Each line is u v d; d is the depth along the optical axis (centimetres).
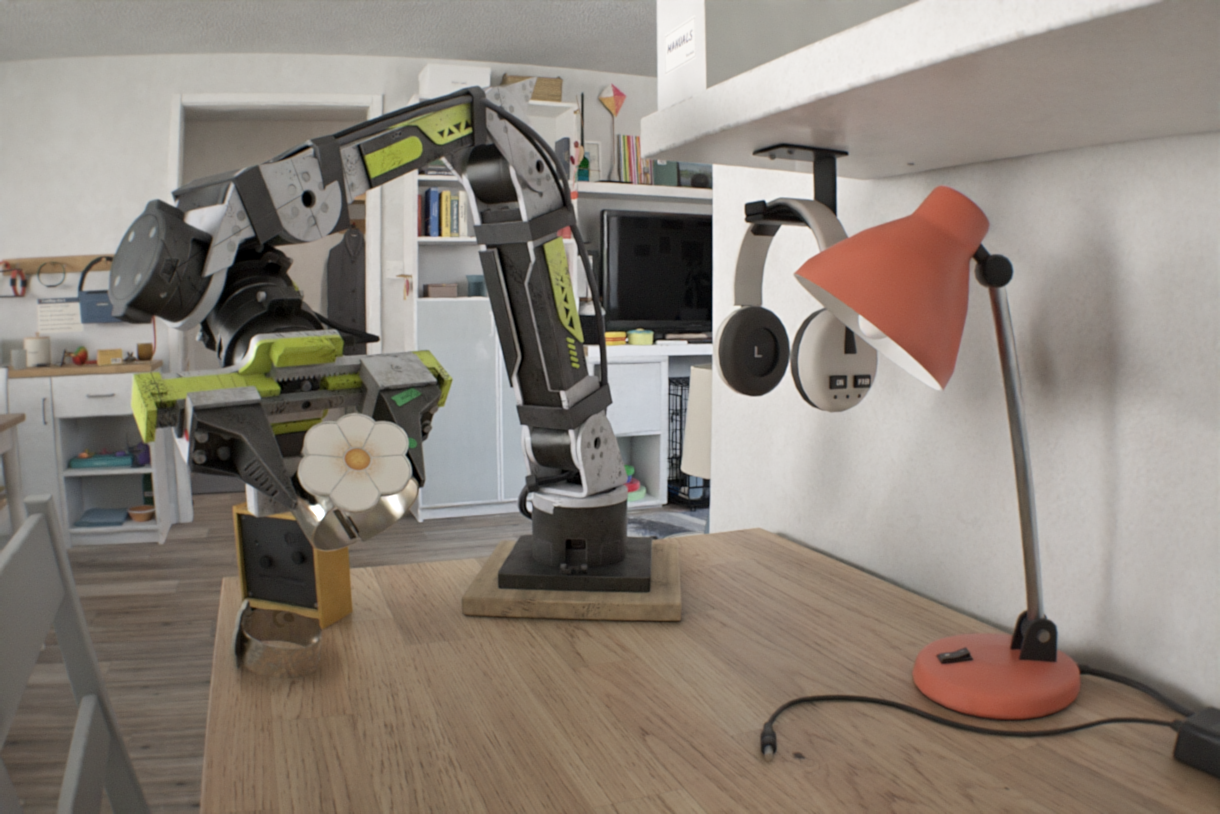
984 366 75.4
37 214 351.2
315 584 73.5
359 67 399.5
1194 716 45.5
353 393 48.6
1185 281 54.6
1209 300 52.7
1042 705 53.4
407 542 370.9
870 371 68.1
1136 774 44.7
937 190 55.8
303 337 46.4
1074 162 63.5
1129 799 42.1
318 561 72.6
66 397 330.1
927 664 60.2
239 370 45.4
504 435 416.1
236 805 44.4
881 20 46.7
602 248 434.9
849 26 72.7
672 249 449.0
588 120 445.1
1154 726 50.3
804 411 103.4
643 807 46.4
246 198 48.0
